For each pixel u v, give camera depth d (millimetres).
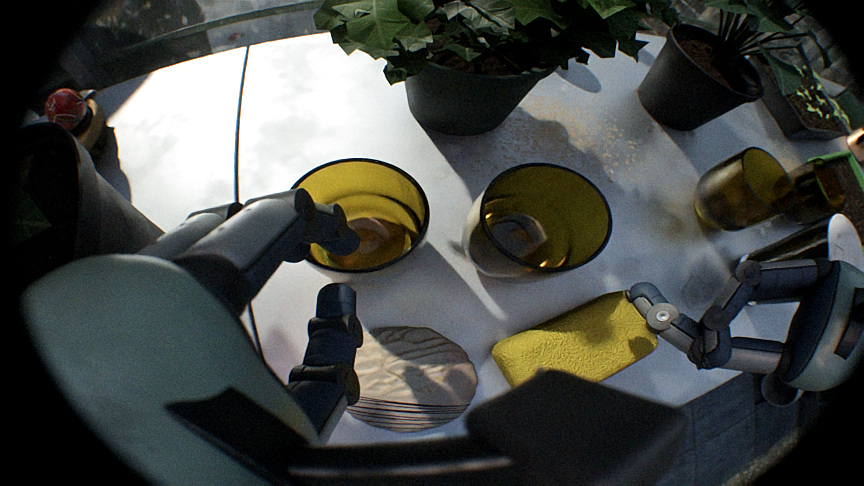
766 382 1023
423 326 264
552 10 164
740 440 983
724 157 365
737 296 156
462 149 320
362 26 141
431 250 285
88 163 121
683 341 167
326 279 268
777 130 411
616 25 153
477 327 268
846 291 117
